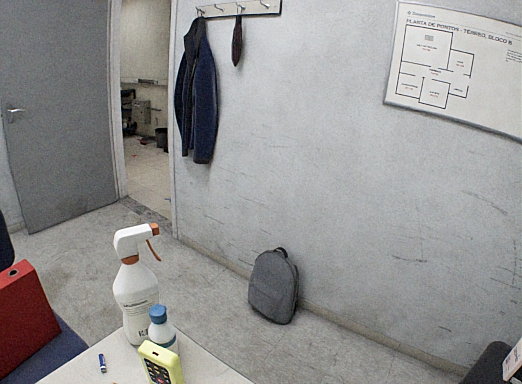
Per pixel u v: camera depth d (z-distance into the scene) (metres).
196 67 1.431
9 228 1.872
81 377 0.434
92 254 1.862
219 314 1.543
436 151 0.995
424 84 0.936
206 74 1.460
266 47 1.265
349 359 1.312
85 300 1.470
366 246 1.299
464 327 1.102
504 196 0.877
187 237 2.089
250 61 1.339
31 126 1.717
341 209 1.318
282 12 1.159
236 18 1.228
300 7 1.106
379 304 1.346
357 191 1.245
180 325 1.436
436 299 1.158
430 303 1.181
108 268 1.759
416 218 1.121
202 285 1.745
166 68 4.047
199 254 2.032
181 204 2.006
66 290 1.506
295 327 1.502
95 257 1.838
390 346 1.368
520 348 0.681
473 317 1.065
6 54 1.372
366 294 1.374
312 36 1.127
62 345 0.743
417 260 1.168
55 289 1.491
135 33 4.229
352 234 1.323
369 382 1.182
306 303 1.616
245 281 1.821
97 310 1.423
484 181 0.913
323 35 1.099
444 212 1.042
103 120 2.226
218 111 1.553
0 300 0.566
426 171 1.042
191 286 1.724
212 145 1.619
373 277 1.324
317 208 1.391
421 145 1.024
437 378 1.167
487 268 0.982
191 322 1.465
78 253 1.844
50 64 1.676
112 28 2.000
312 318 1.570
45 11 1.475
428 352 1.249
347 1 0.990
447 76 0.876
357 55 1.051
